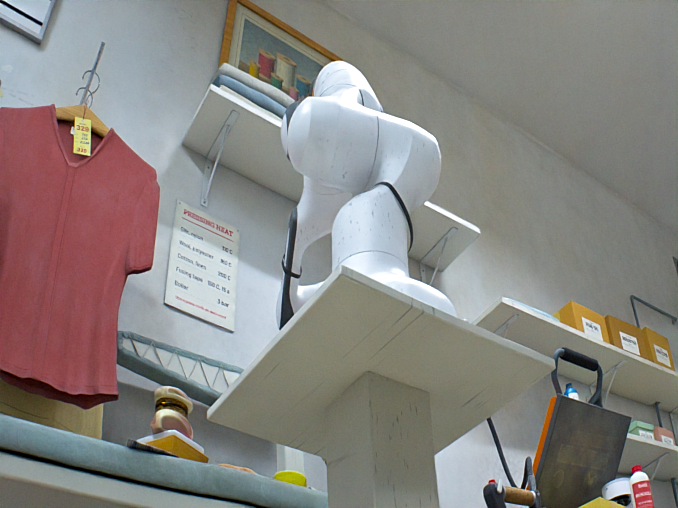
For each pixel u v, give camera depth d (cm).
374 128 107.4
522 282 293.8
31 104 174.2
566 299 310.3
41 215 140.0
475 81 334.2
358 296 73.5
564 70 336.2
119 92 199.2
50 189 144.6
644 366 286.0
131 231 153.8
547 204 339.7
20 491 94.1
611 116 359.4
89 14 204.1
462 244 252.6
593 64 335.9
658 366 290.6
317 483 181.9
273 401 86.2
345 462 80.9
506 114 350.0
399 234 99.2
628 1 314.2
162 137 203.3
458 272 268.6
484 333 82.2
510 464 235.2
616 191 398.1
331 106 105.9
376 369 83.4
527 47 324.9
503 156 333.5
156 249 183.4
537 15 313.9
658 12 319.9
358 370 83.1
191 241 192.4
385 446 79.2
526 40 322.2
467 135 320.9
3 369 118.5
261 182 221.1
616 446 213.0
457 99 330.4
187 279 185.3
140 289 173.8
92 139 161.2
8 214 134.4
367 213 98.2
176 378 159.1
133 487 100.3
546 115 353.6
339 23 295.9
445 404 91.2
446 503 208.0
